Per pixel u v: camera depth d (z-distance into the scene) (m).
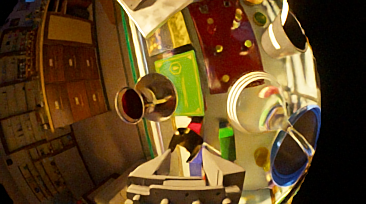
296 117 0.091
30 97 2.198
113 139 1.867
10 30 1.135
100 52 1.608
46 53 0.898
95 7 1.507
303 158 0.081
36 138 2.225
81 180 2.767
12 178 1.149
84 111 1.294
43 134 2.432
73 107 1.177
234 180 0.064
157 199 0.062
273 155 0.120
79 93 1.258
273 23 0.069
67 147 2.771
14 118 1.716
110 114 1.755
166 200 0.059
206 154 0.116
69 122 1.114
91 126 2.215
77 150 2.907
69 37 1.136
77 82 1.243
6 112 1.496
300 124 0.096
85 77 1.342
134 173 0.084
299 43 0.051
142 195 0.065
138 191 0.068
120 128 1.695
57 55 1.017
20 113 1.780
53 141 2.661
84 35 1.327
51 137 2.351
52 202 1.830
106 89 1.685
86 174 2.963
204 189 0.055
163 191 0.061
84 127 2.438
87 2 1.321
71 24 1.136
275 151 0.117
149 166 0.098
